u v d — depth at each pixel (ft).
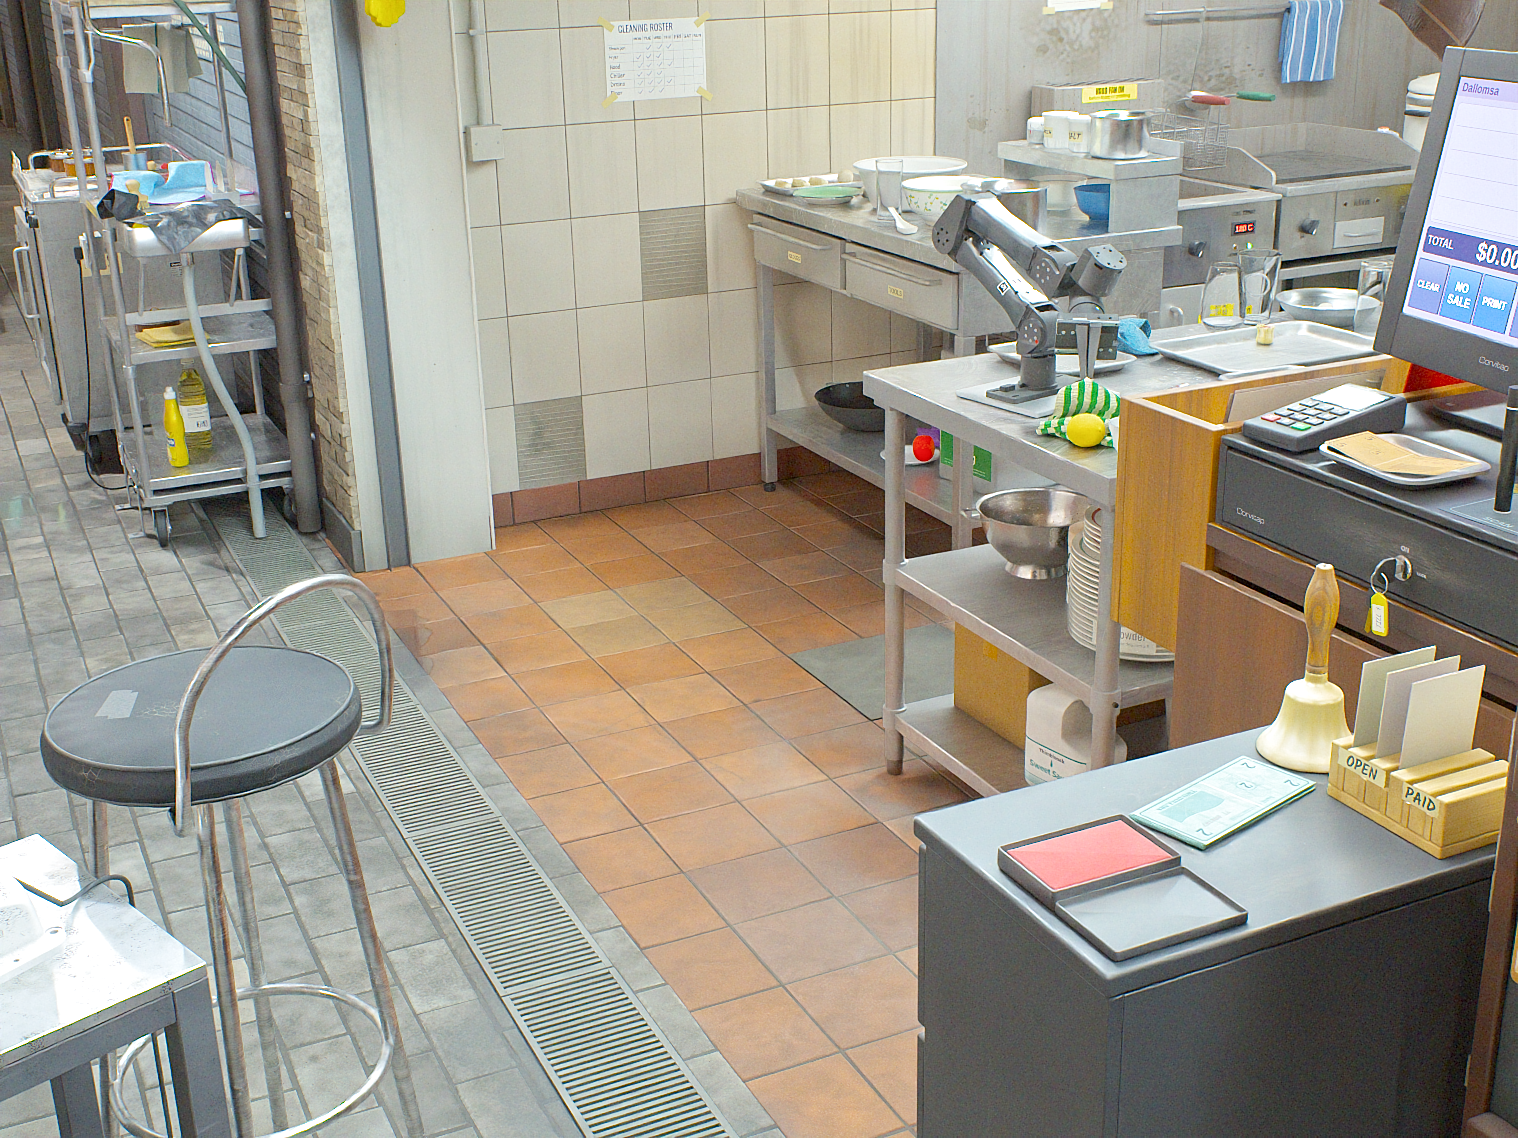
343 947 10.094
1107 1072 3.873
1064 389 9.540
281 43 14.932
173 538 16.898
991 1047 4.327
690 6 16.214
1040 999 4.073
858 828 11.262
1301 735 4.662
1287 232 17.009
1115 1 18.060
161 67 14.937
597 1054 9.082
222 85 17.427
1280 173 17.578
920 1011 4.664
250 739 6.561
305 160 14.912
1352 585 5.899
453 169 15.145
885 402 10.891
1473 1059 4.204
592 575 15.670
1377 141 18.219
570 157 16.162
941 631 14.255
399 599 15.238
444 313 15.490
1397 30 19.703
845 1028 9.244
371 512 15.753
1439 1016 4.310
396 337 15.373
